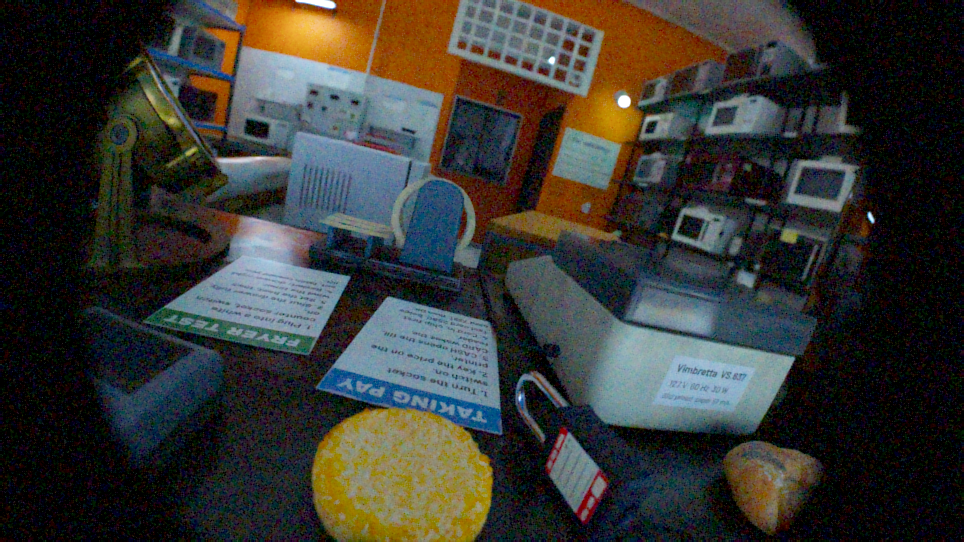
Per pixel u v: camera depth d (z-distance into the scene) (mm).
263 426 152
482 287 434
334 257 372
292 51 3393
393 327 276
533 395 238
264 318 237
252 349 202
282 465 136
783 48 2060
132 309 197
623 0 3594
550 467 165
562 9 3567
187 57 2152
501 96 4878
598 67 3780
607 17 3634
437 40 3533
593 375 209
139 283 227
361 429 150
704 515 162
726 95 2646
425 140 3790
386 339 256
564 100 4169
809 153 2048
